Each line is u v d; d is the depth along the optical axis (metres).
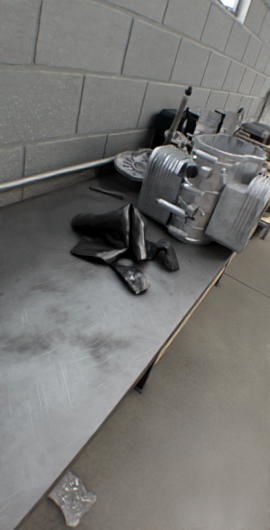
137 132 1.380
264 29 2.129
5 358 0.534
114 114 1.172
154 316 0.713
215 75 1.798
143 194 1.062
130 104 1.227
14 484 0.387
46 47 0.773
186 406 1.683
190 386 1.794
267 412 1.773
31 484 0.393
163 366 1.859
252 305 2.578
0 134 0.795
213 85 1.848
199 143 0.893
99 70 0.984
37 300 0.661
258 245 3.520
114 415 1.541
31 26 0.703
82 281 0.745
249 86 2.501
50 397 0.500
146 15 1.027
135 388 1.683
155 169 0.999
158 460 1.414
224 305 2.482
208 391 1.796
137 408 1.603
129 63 1.089
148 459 1.407
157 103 1.399
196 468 1.423
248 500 1.348
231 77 2.042
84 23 0.831
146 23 1.049
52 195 1.050
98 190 1.166
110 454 1.383
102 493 1.242
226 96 2.142
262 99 3.122
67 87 0.907
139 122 1.351
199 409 1.687
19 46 0.707
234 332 2.258
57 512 1.142
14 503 0.369
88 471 1.300
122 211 0.847
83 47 0.877
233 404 1.765
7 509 0.361
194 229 1.000
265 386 1.927
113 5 0.884
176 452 1.465
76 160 1.118
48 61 0.803
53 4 0.718
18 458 0.414
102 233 0.917
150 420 1.567
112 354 0.601
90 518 1.155
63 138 1.010
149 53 1.156
